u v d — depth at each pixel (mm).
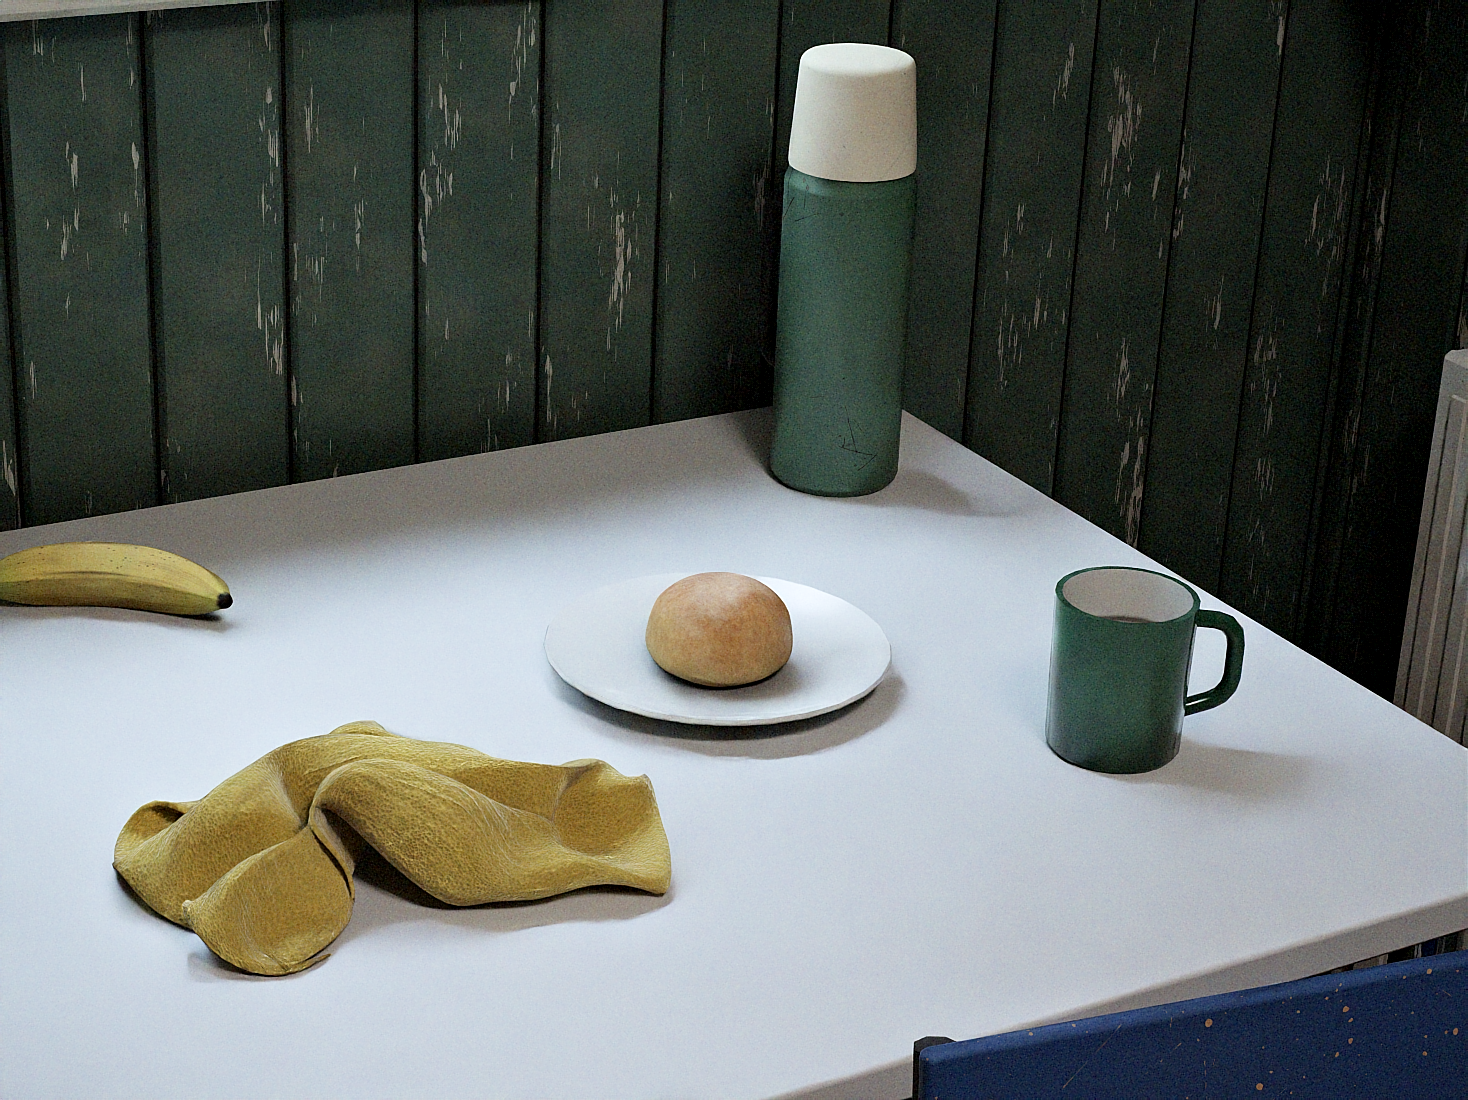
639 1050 1360
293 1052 1346
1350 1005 1335
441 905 1473
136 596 1768
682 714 1647
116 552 1771
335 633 1762
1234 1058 1319
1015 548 1929
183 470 1966
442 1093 1321
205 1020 1367
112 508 1950
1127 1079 1300
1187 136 2310
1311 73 2349
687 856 1530
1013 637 1800
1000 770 1636
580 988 1407
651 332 2119
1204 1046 1311
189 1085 1317
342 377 2003
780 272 1968
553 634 1731
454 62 1957
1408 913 1514
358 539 1894
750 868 1522
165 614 1776
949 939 1465
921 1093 1267
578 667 1701
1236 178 2350
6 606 1776
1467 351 2255
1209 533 2484
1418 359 2400
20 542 1865
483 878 1452
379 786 1457
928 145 2181
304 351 1980
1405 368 2415
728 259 2128
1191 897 1515
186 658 1721
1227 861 1552
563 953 1436
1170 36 2260
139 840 1509
